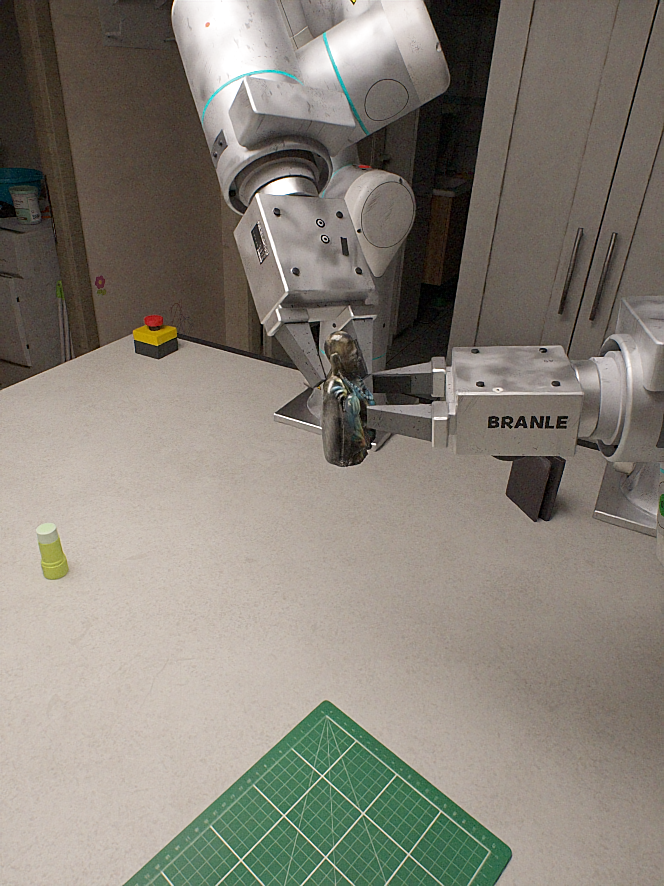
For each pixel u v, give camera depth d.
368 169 0.978
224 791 0.579
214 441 1.106
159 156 2.210
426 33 0.564
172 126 2.225
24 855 0.524
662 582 0.851
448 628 0.762
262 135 0.495
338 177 0.996
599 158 1.375
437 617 0.776
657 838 0.562
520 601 0.807
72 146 1.890
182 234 2.425
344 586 0.814
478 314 1.654
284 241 0.495
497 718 0.659
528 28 1.333
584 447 1.153
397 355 3.690
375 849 0.540
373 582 0.823
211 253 2.613
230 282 2.728
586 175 1.401
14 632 0.723
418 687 0.687
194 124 2.318
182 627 0.742
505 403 0.453
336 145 0.534
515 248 1.546
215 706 0.654
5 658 0.692
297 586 0.810
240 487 0.991
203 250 2.562
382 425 0.483
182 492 0.972
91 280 2.095
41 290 2.428
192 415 1.182
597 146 1.367
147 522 0.906
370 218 0.962
